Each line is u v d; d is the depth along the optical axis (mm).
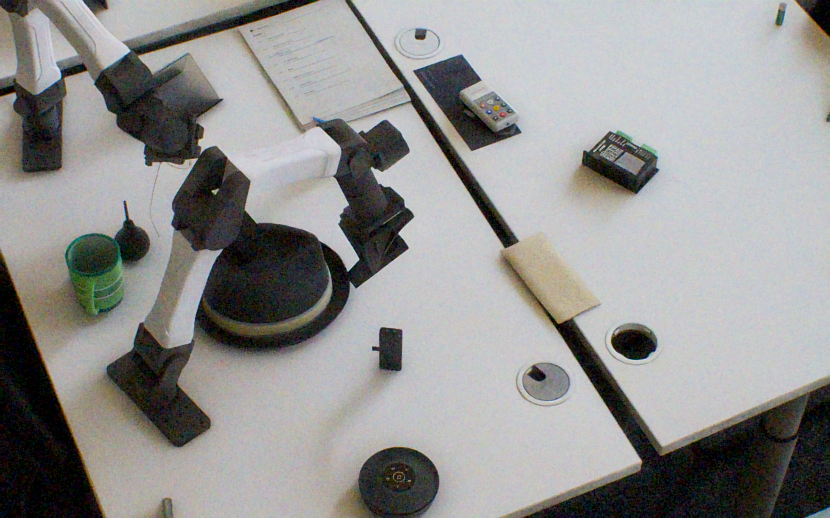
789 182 3008
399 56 3202
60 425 2970
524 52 3215
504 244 3013
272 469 2610
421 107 3136
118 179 2998
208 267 2513
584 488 2609
